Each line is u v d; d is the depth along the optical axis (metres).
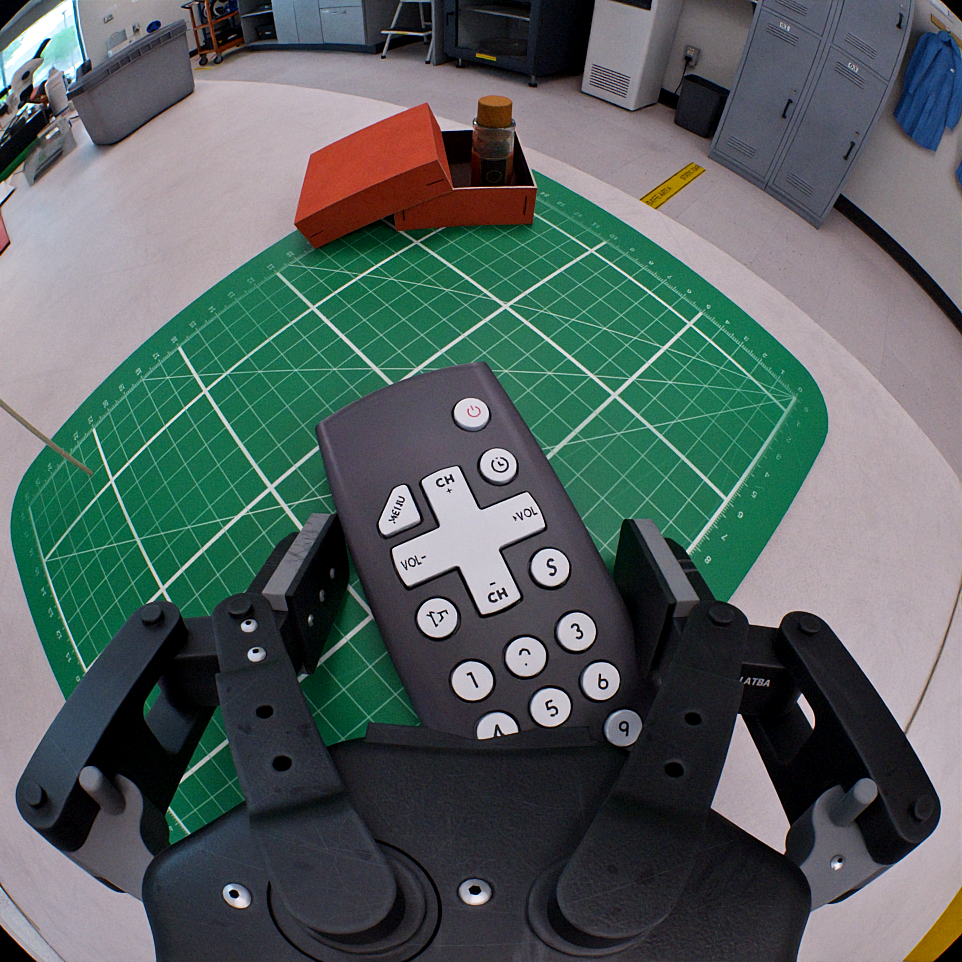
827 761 0.051
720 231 1.394
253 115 0.245
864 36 0.524
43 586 0.118
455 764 0.053
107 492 0.134
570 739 0.058
